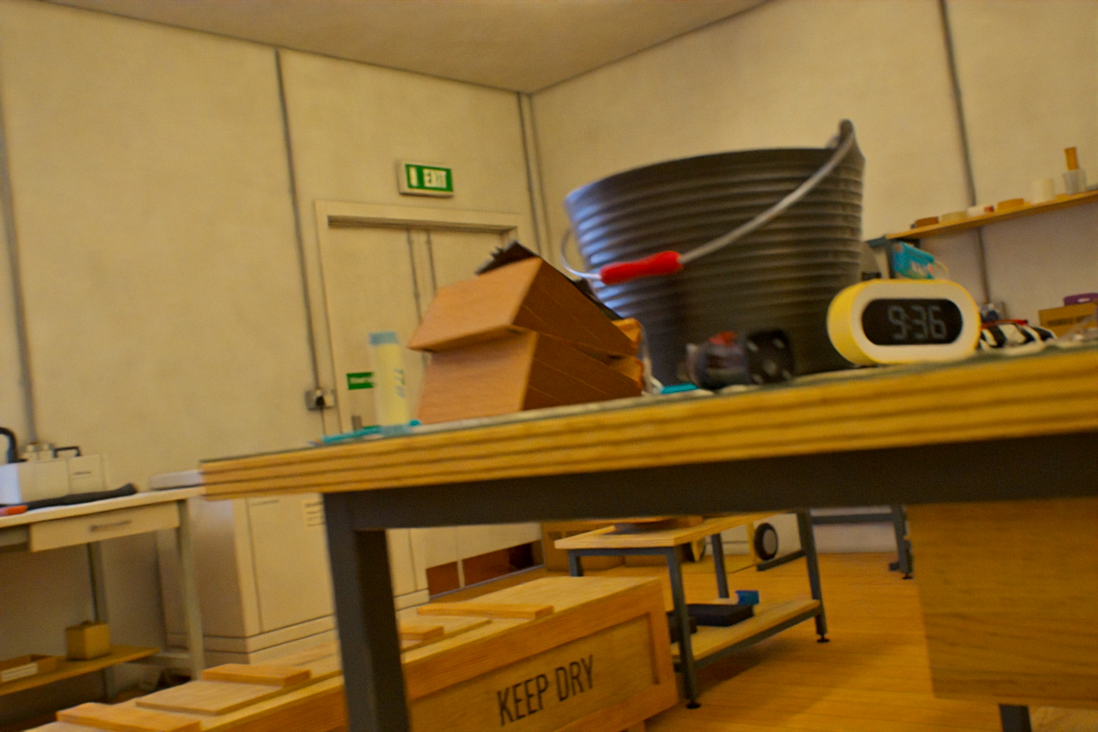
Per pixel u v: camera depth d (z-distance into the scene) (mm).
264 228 5396
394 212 6014
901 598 4408
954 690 648
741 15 5987
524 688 2743
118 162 4875
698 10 5869
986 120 5166
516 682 2725
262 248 5372
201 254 5120
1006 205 4875
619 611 3020
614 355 994
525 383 907
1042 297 5039
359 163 5898
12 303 4454
